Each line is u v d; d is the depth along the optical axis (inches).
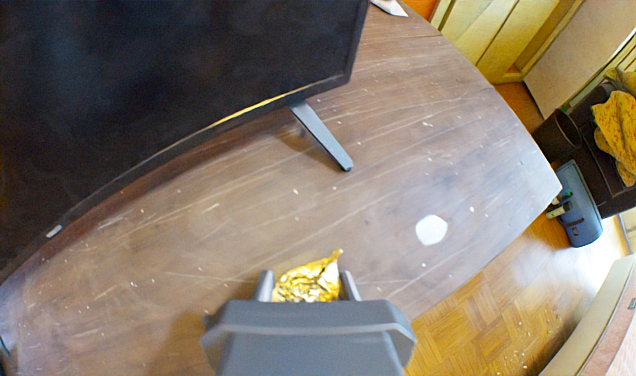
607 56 28.52
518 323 36.59
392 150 10.70
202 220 8.74
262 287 6.68
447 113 12.00
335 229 9.20
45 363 4.92
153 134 6.10
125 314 7.01
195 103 6.20
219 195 9.16
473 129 11.87
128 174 6.56
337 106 11.25
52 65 2.52
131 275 7.59
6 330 4.48
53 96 3.01
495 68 50.21
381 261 8.94
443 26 33.14
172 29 3.97
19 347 4.53
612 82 31.32
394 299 8.48
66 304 6.47
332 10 5.80
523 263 41.21
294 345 4.21
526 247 42.55
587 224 37.95
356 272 8.71
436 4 29.07
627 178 30.33
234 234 8.71
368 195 9.82
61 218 5.55
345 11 6.03
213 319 4.91
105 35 3.02
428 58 13.63
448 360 33.69
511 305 37.89
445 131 11.51
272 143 10.19
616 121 28.63
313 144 10.37
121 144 5.55
